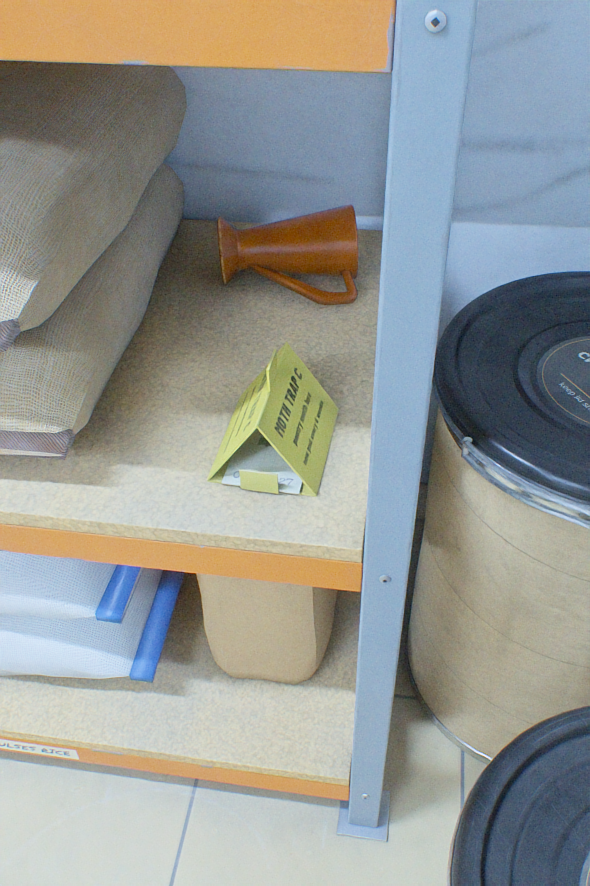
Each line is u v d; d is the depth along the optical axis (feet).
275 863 3.167
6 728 3.172
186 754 3.081
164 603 3.314
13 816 3.319
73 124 2.272
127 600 2.753
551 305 2.953
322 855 3.185
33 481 2.293
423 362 1.650
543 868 1.894
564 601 2.594
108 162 2.302
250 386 2.460
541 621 2.700
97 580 2.773
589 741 2.095
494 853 1.905
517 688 2.997
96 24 1.305
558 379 2.668
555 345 2.800
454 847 1.924
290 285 2.872
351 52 1.274
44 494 2.256
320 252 2.839
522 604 2.696
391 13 1.227
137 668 3.102
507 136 2.980
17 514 2.214
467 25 1.217
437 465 2.842
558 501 2.236
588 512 2.204
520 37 2.750
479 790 1.974
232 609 2.961
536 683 2.932
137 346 2.737
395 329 1.606
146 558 2.260
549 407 2.573
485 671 3.047
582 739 2.097
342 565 2.147
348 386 2.563
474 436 2.427
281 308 2.880
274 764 3.045
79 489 2.267
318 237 2.826
